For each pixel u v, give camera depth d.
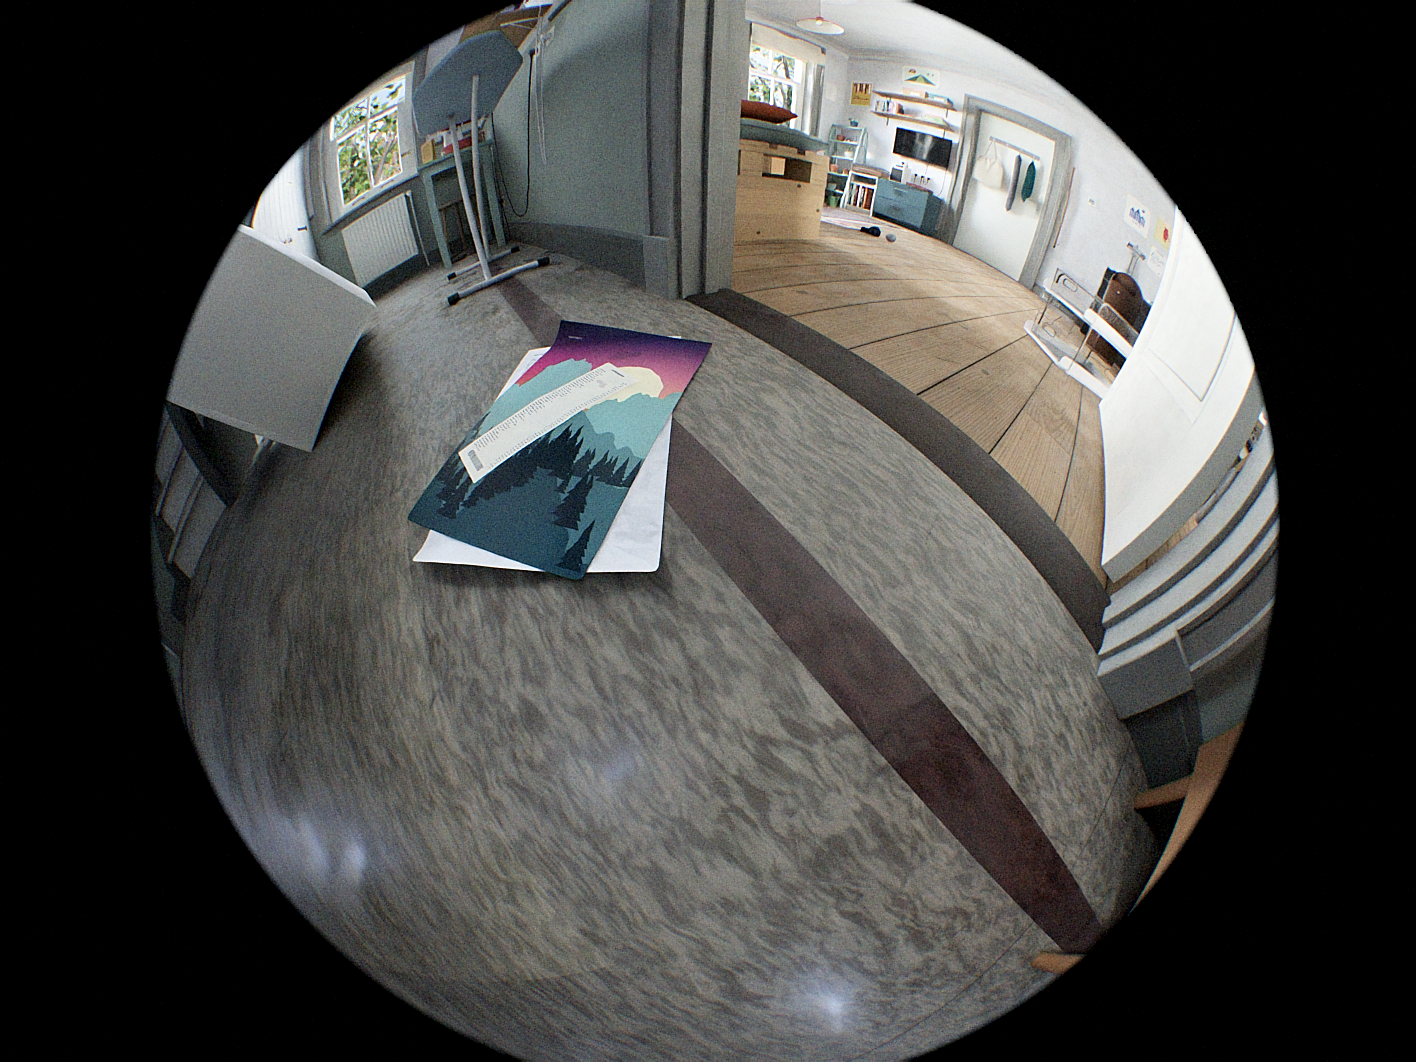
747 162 0.696
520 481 0.334
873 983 0.078
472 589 0.269
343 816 0.113
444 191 1.165
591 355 0.469
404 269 1.442
